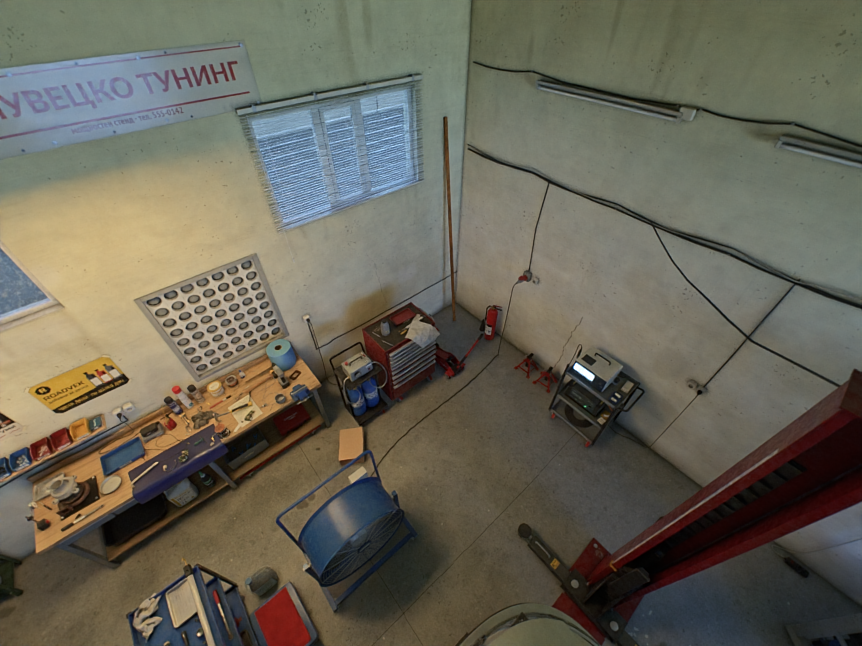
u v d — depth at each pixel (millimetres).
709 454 3495
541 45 2952
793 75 1973
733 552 1748
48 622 2947
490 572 3220
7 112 1863
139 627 2290
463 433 4185
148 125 2267
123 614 2995
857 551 2833
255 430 4025
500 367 4866
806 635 2727
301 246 3460
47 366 2604
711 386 3170
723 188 2460
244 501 3652
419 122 3575
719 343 2951
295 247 3424
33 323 2417
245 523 3506
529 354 4958
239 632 2828
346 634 2916
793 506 1589
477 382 4694
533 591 3118
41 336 2486
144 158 2345
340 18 2645
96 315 2641
